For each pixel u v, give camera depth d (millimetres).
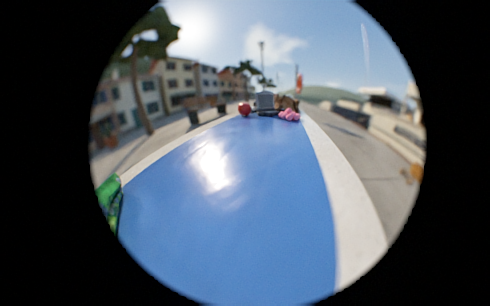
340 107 5402
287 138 180
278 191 80
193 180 90
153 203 51
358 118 3511
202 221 51
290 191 78
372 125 2181
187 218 50
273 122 286
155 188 68
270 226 51
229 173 103
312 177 89
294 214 58
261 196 76
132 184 58
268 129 229
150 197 55
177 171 100
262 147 153
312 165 106
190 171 102
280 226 51
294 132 208
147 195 55
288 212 60
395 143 1023
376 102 3506
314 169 100
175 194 69
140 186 61
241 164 117
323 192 70
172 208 54
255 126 255
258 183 90
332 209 53
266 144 162
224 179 94
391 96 1824
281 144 160
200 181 90
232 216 59
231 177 97
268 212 62
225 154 138
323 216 50
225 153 141
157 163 110
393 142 1110
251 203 70
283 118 312
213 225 50
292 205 65
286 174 98
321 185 78
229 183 90
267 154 135
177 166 109
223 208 65
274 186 85
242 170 107
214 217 56
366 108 4761
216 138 194
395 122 996
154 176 84
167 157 128
